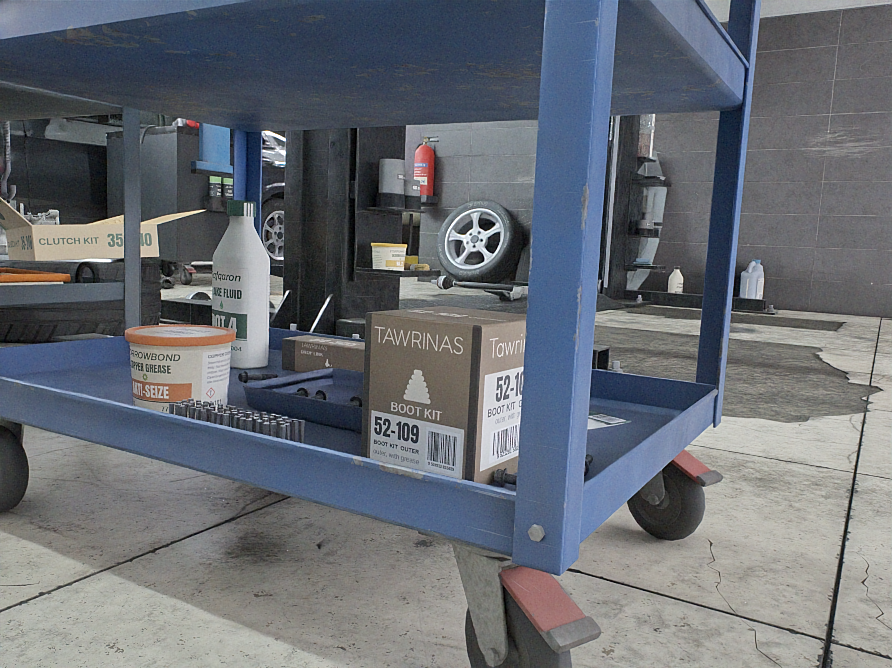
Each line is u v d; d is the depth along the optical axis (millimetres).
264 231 6281
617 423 828
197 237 4442
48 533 798
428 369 592
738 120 838
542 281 438
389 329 611
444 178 5806
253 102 925
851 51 4382
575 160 422
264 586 699
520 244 5334
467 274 5310
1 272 1314
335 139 2229
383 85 785
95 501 896
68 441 1138
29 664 562
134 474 999
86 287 1236
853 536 897
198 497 924
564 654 478
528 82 738
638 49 600
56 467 1014
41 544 770
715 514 949
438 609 670
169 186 4350
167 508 883
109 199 4771
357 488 525
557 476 444
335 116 1001
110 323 2128
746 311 4306
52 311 2022
